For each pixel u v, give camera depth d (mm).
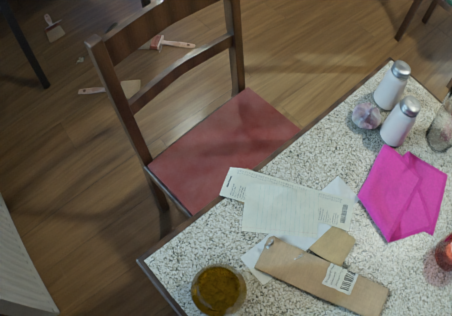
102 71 675
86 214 1372
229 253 564
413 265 539
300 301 524
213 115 1021
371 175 606
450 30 1896
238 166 945
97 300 1212
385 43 1801
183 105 1606
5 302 757
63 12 1979
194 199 905
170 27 1853
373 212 576
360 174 623
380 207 582
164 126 1556
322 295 520
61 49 1815
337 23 1867
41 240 1317
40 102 1644
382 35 1832
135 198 1403
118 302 1211
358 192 607
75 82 1693
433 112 687
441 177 613
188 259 560
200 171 941
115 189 1422
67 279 1246
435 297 509
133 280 1251
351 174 623
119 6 1966
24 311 866
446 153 640
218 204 603
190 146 976
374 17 1907
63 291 1223
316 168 630
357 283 523
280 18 1878
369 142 653
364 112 640
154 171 943
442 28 1899
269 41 1789
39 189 1423
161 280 544
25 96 1668
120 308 1201
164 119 1573
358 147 649
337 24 1863
